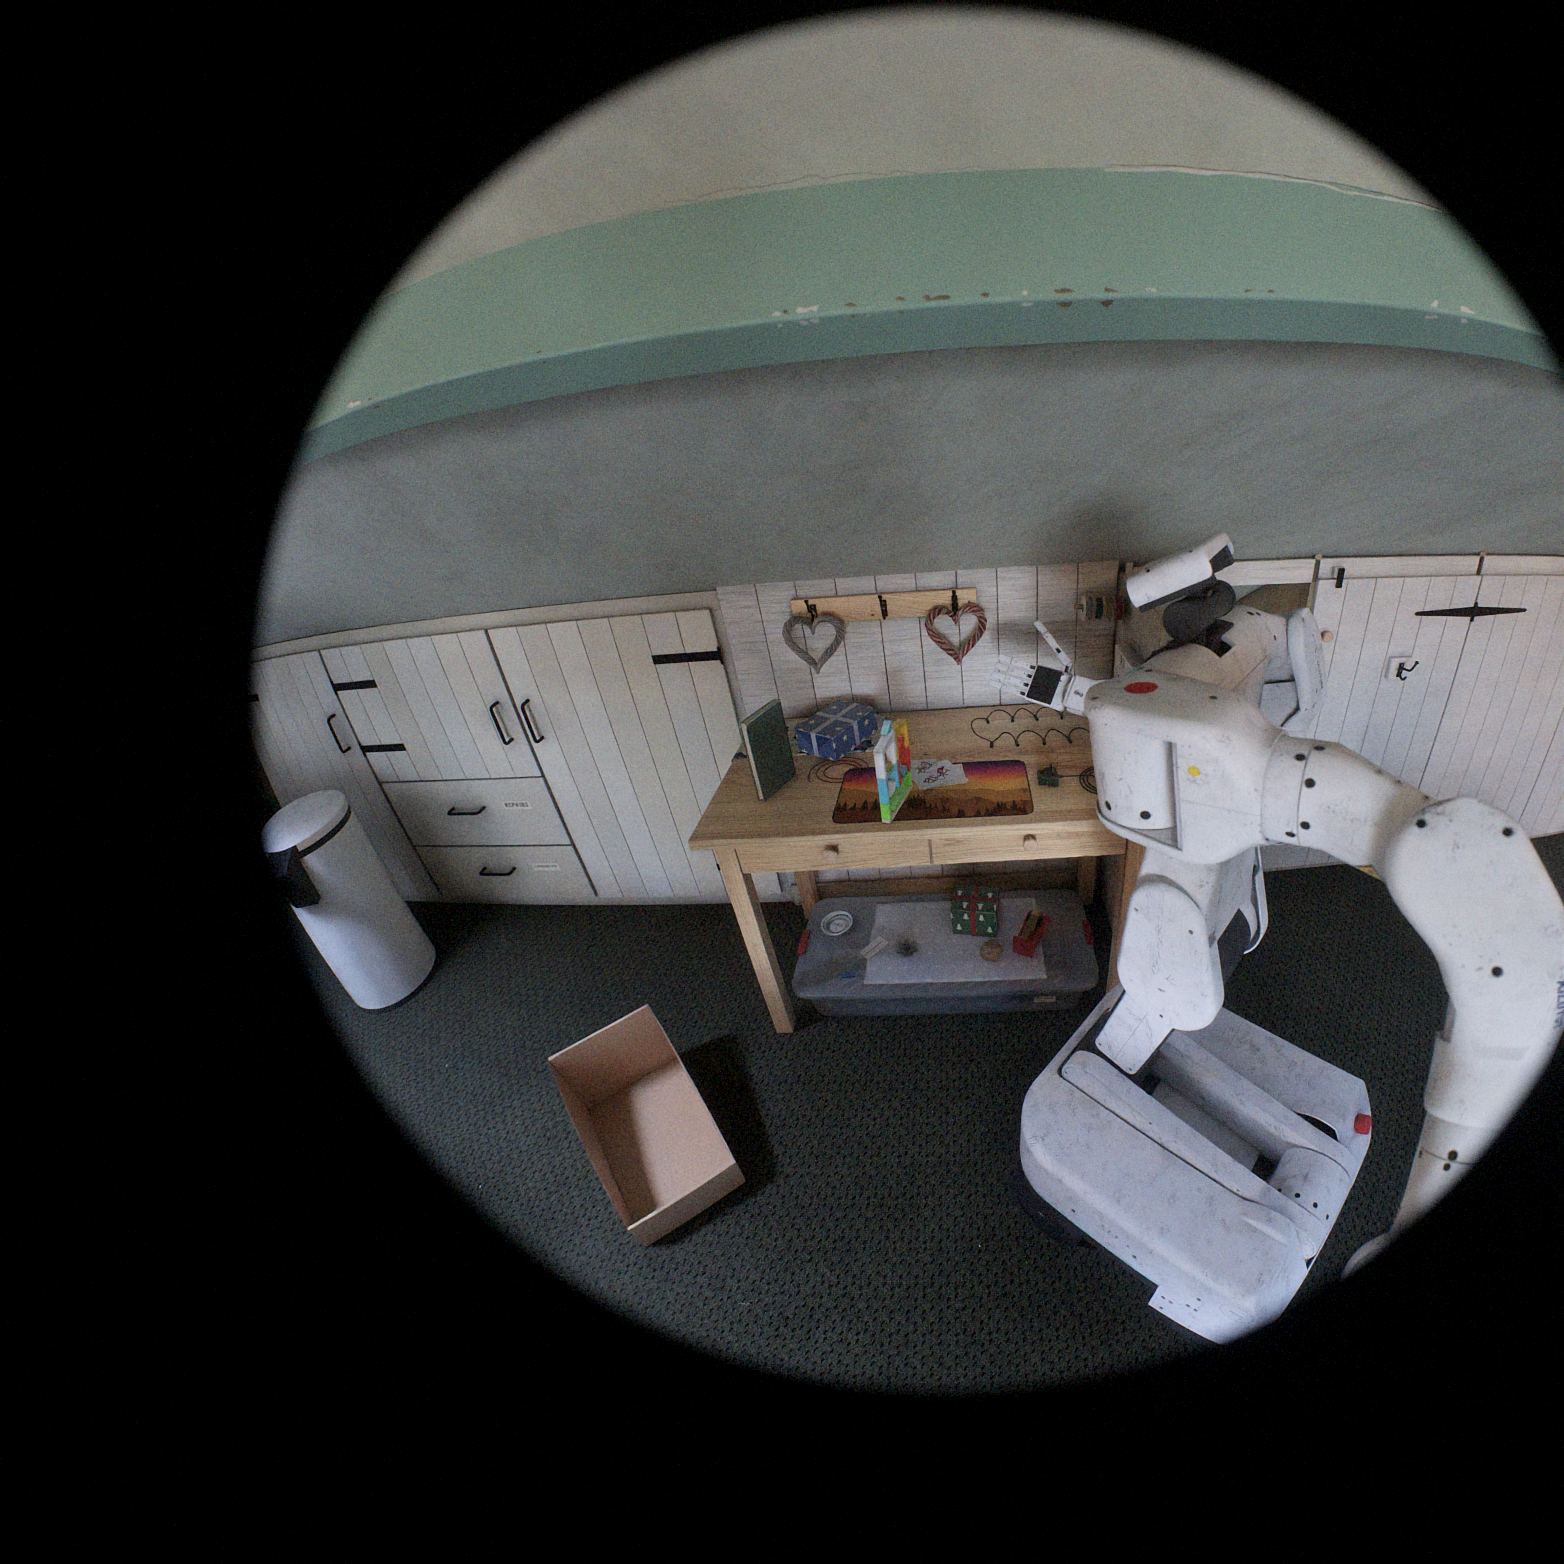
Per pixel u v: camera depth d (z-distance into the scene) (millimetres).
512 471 900
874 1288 1093
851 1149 1368
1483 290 449
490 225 447
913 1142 1378
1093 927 1947
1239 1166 934
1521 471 1048
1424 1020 1507
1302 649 812
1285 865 2060
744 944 1970
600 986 1824
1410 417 879
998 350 723
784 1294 1079
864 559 1463
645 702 1750
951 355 729
